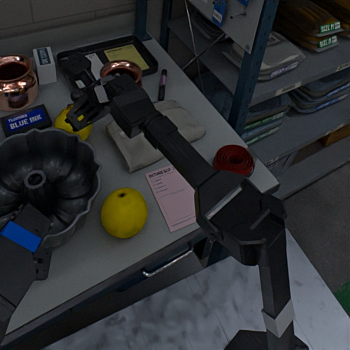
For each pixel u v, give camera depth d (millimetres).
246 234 505
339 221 1806
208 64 1253
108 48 1301
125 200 748
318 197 1903
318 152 1967
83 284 701
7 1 1114
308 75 1254
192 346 734
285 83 1209
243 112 1144
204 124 1058
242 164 901
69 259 735
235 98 1136
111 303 1237
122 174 901
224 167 889
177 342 738
